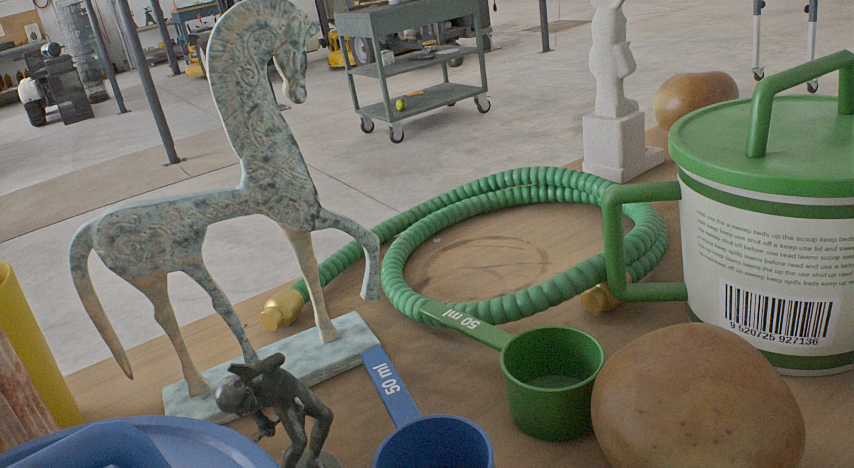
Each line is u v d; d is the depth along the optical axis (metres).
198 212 0.327
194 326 0.465
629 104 0.573
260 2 0.311
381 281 0.459
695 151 0.312
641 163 0.590
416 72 5.881
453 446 0.289
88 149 5.114
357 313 0.427
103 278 2.656
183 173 3.925
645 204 0.456
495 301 0.377
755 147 0.290
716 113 0.361
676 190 0.335
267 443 0.337
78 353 2.108
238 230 2.916
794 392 0.307
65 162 4.831
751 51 4.562
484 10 5.884
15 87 8.917
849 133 0.302
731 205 0.293
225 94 0.318
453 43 5.706
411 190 3.041
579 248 0.481
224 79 0.315
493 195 0.562
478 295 0.441
